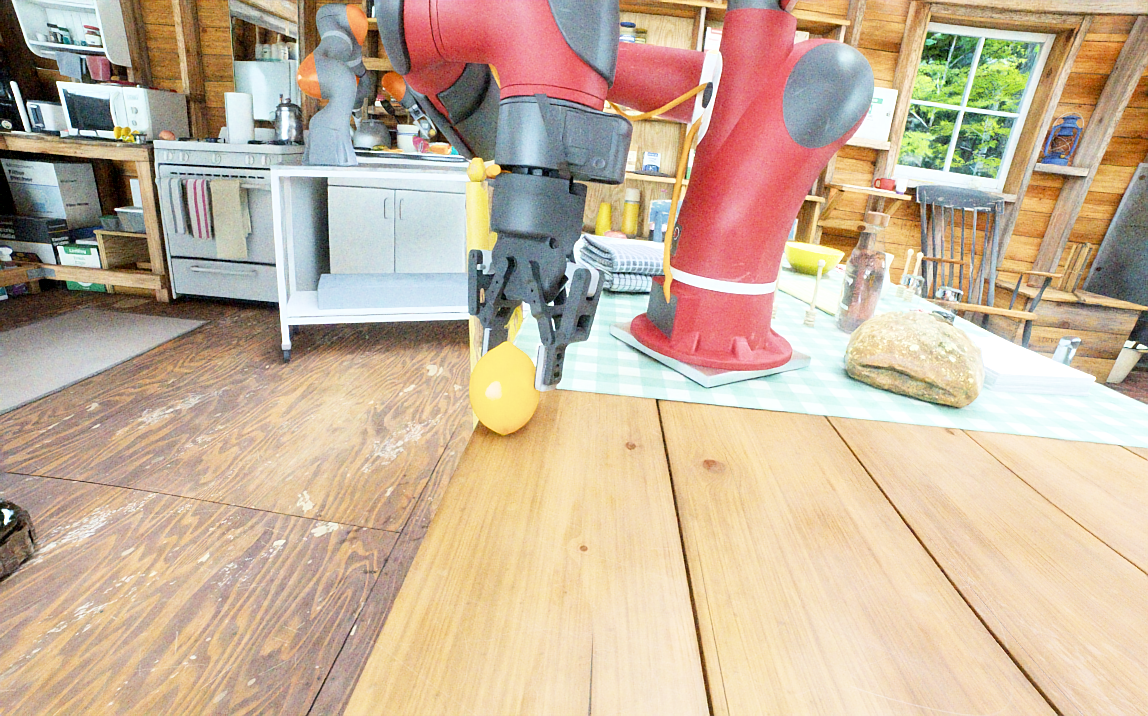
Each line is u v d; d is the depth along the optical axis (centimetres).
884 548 36.5
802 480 44.4
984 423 57.7
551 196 41.4
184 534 131.0
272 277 290.1
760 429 52.6
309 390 214.4
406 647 26.2
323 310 240.8
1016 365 70.5
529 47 38.9
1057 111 307.9
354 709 22.8
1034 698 26.0
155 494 143.9
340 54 225.1
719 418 54.2
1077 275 303.6
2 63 324.9
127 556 121.8
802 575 33.6
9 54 322.7
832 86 53.6
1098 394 70.2
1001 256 325.6
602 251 98.3
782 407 57.5
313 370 232.4
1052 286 324.9
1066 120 302.4
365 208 298.4
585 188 43.7
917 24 285.5
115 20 304.8
